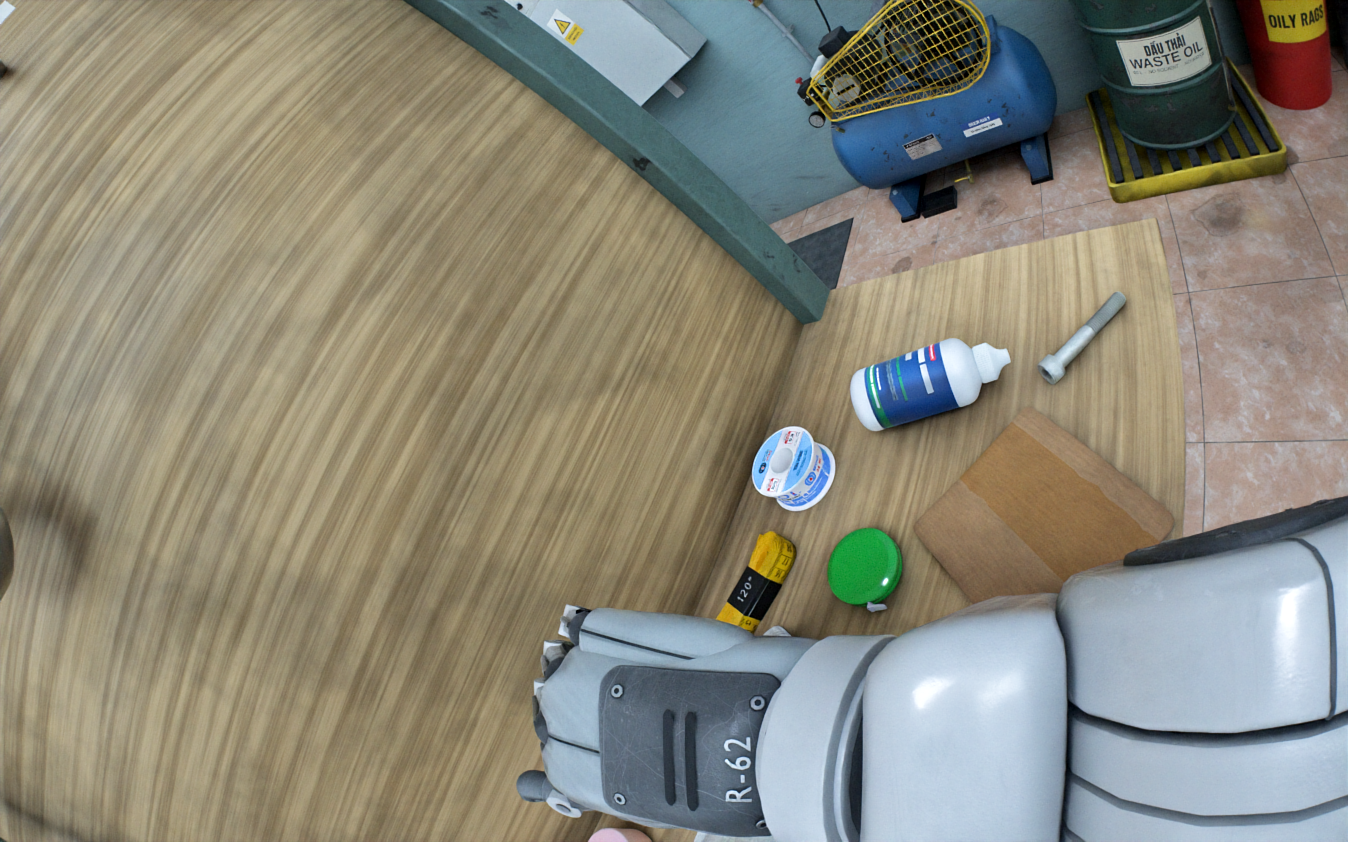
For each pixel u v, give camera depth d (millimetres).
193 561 193
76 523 149
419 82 269
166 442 188
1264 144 576
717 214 381
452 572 281
